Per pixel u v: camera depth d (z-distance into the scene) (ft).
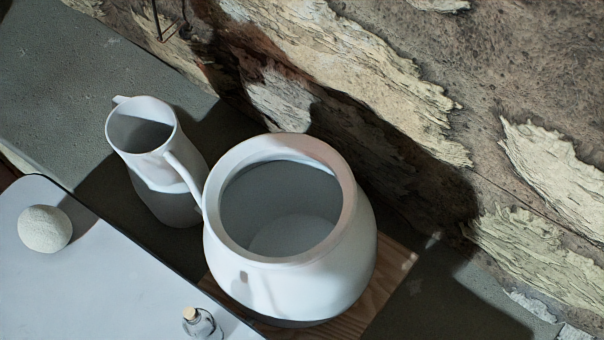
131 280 2.819
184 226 3.540
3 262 2.855
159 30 3.096
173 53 3.607
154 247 3.529
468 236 3.160
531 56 1.983
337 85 2.782
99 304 2.783
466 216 3.095
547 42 1.904
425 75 2.407
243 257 2.519
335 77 2.750
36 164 3.723
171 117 3.101
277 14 2.629
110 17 3.916
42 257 2.861
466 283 3.438
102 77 3.915
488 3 1.943
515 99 2.221
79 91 3.882
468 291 3.422
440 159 2.772
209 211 2.599
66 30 4.039
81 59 3.962
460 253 3.479
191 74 3.712
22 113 3.833
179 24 3.347
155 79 3.906
